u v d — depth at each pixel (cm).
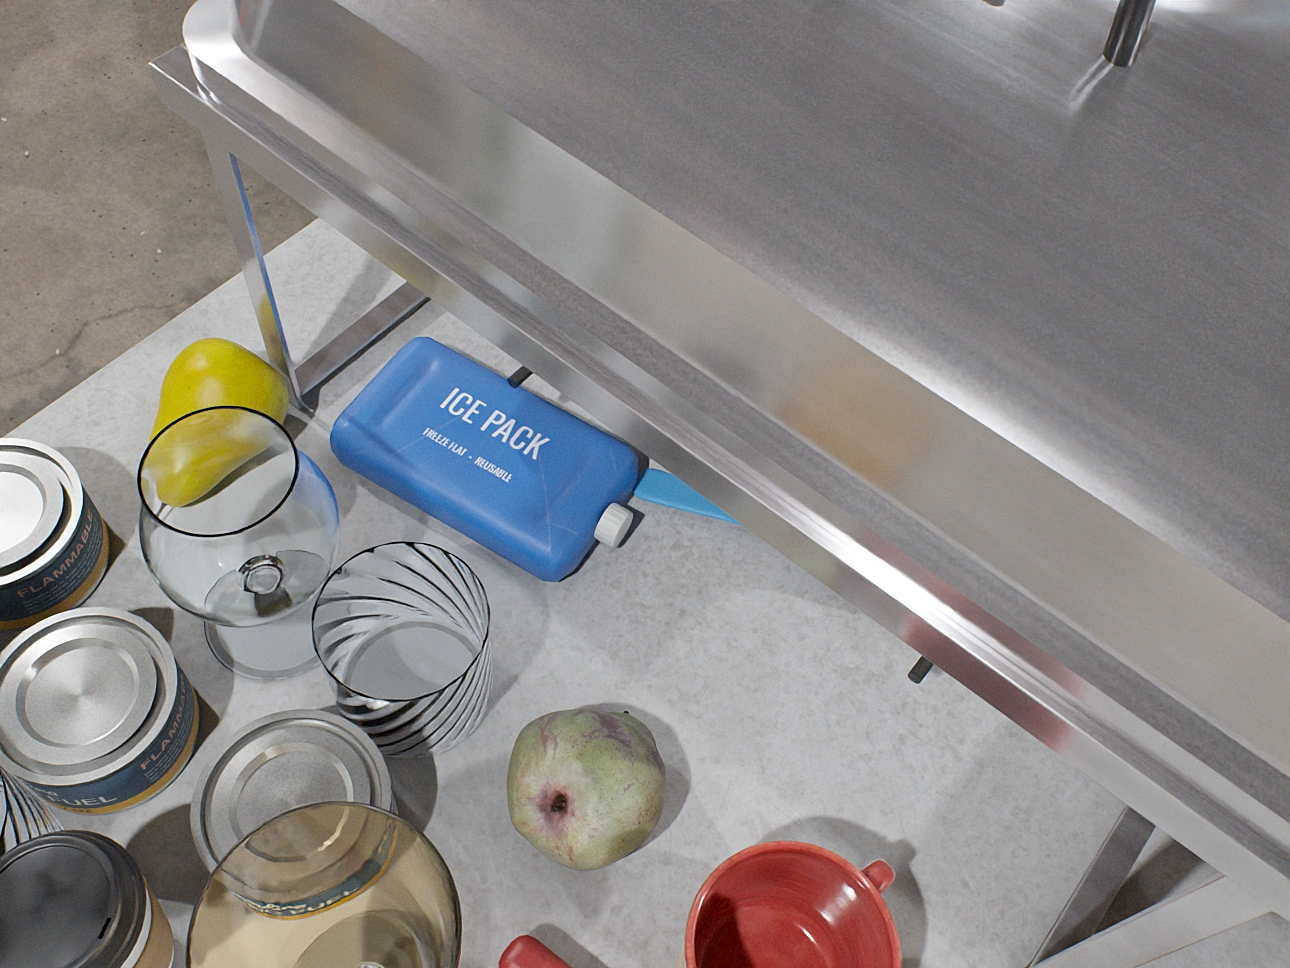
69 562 59.8
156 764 55.7
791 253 38.6
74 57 192.4
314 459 68.3
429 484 64.3
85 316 166.4
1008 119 40.8
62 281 169.2
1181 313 36.9
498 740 60.6
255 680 61.3
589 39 41.5
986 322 36.7
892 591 41.4
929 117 40.6
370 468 65.7
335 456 68.5
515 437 65.8
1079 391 35.8
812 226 38.5
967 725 62.9
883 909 49.5
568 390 46.8
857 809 60.1
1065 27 43.5
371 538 66.0
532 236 44.5
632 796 53.0
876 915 50.0
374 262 76.0
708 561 66.8
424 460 64.8
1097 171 39.8
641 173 40.3
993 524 38.3
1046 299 36.9
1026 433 36.1
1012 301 36.7
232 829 52.1
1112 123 41.0
